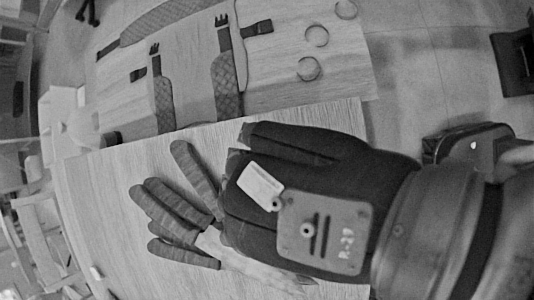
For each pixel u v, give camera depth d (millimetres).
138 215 345
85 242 438
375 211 70
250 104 568
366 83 476
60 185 454
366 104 879
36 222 538
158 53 641
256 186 103
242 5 551
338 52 489
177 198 283
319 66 491
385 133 863
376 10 813
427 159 725
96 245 417
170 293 346
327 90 507
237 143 274
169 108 634
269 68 545
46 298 1981
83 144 1128
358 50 473
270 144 108
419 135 811
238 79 565
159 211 263
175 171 307
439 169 54
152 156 319
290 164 100
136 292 387
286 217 91
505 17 538
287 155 102
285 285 225
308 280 231
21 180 2250
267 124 114
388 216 61
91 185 389
